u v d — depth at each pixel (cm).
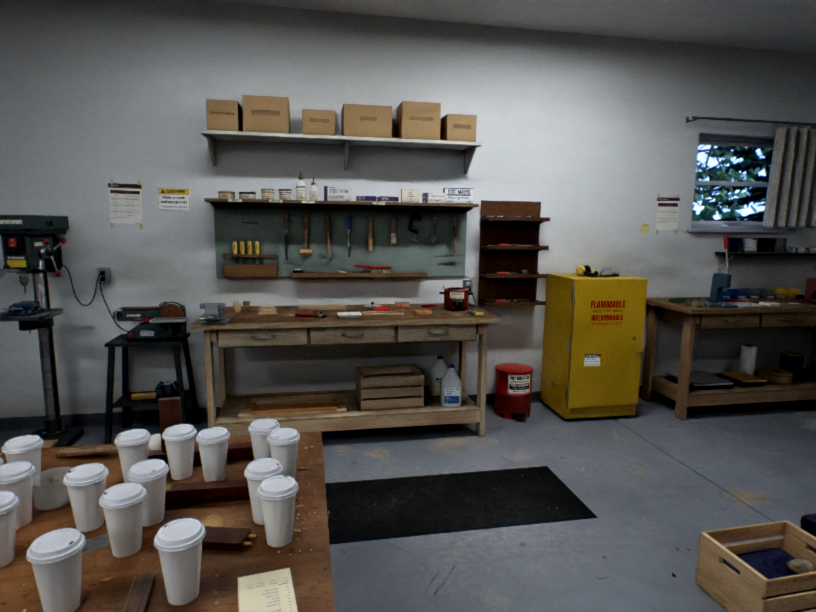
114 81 357.9
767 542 231.0
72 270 370.8
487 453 351.9
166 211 376.4
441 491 299.7
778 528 231.1
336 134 390.3
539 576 229.0
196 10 360.7
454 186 412.9
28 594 105.7
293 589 108.1
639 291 400.7
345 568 232.6
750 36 414.6
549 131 420.5
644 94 430.9
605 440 375.9
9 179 355.0
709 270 467.4
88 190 365.0
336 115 388.2
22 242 316.7
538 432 388.9
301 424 352.9
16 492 126.3
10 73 345.9
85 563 115.5
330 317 353.9
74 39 349.8
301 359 411.0
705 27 397.2
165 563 101.1
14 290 365.8
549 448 361.1
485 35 399.7
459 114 379.0
